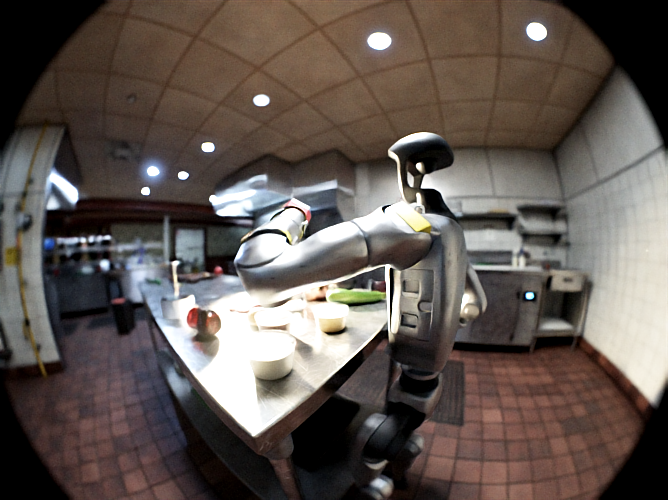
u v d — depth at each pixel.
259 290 0.193
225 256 7.458
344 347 0.330
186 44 0.491
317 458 0.443
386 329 0.449
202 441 0.688
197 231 9.977
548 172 1.453
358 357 0.315
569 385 0.622
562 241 1.471
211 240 6.906
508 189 1.878
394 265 0.250
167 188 3.068
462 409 0.934
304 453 0.550
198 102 1.177
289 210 0.320
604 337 0.562
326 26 0.637
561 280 1.093
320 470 0.471
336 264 0.208
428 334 0.290
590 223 0.884
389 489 0.315
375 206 2.978
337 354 0.305
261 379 0.227
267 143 2.273
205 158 2.339
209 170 2.780
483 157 2.001
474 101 1.172
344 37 0.740
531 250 1.781
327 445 0.503
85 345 1.051
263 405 0.177
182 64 0.659
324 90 1.357
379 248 0.220
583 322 0.973
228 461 0.447
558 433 0.347
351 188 3.020
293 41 0.755
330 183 2.672
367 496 0.313
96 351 1.074
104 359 1.028
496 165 1.915
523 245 1.841
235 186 3.077
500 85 0.821
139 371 1.123
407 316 0.323
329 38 0.751
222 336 0.354
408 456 0.462
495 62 0.606
